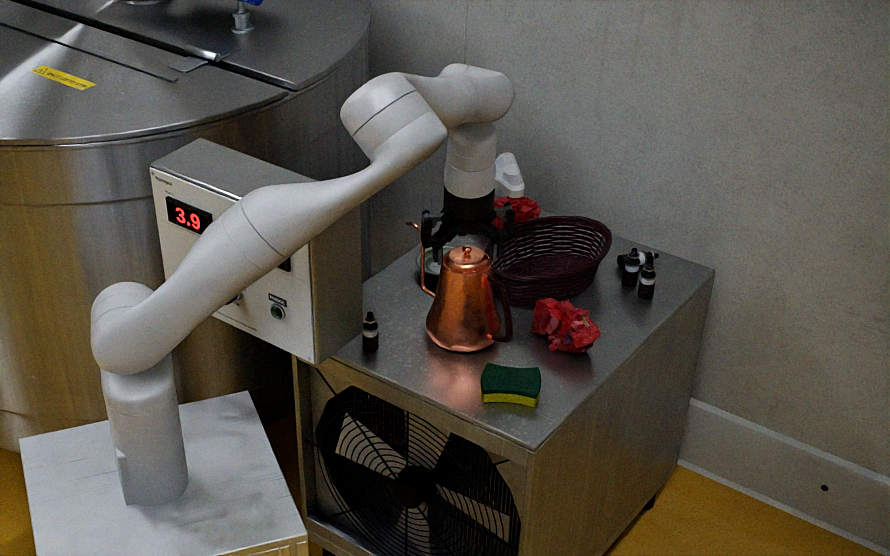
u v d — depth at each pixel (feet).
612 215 7.729
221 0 7.184
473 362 6.214
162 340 4.699
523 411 5.881
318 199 4.442
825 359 7.253
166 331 4.675
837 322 7.074
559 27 7.274
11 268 6.276
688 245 7.472
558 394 5.982
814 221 6.841
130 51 6.595
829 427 7.482
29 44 6.715
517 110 7.793
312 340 5.370
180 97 6.088
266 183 5.317
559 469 6.045
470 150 5.469
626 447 6.804
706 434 8.072
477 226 5.890
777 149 6.763
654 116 7.164
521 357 6.238
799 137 6.643
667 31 6.831
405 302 6.679
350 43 6.590
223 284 4.589
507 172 5.706
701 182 7.185
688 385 7.330
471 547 6.411
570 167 7.751
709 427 8.024
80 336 6.519
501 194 8.242
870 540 7.636
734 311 7.500
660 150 7.256
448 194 5.730
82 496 5.357
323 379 6.516
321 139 6.568
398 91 4.331
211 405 5.859
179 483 5.301
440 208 8.681
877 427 7.260
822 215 6.790
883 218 6.568
